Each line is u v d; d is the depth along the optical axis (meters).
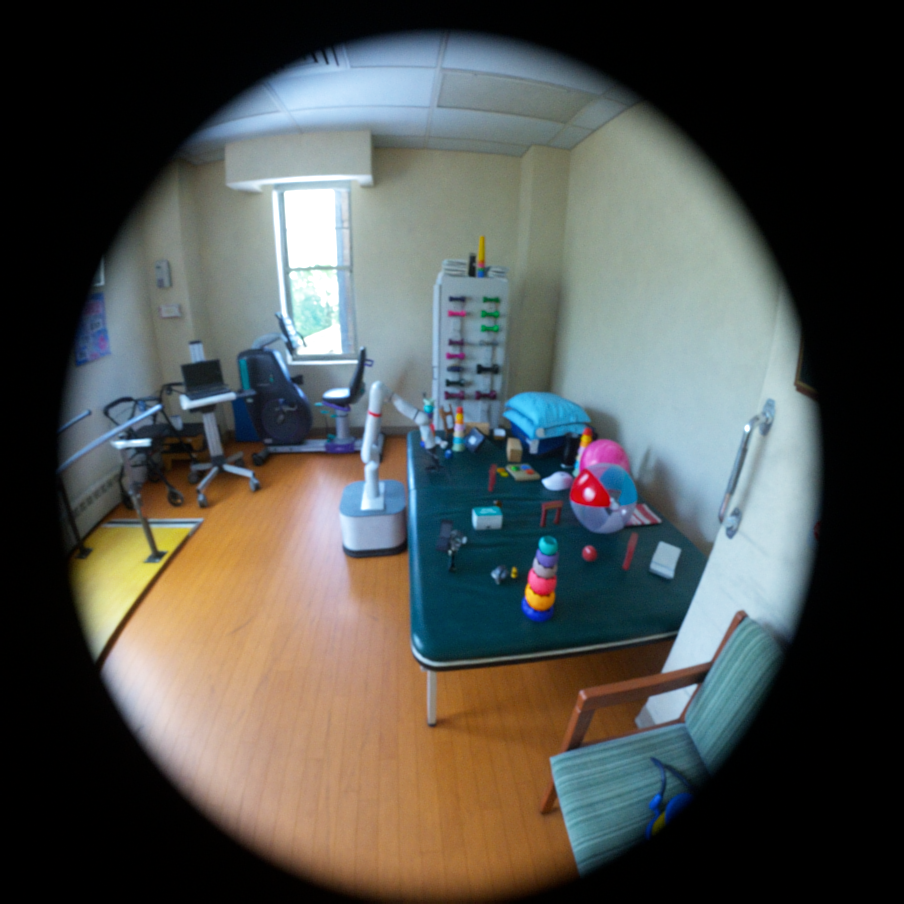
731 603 0.944
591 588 1.378
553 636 1.183
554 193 3.238
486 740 1.338
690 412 1.908
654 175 1.995
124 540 2.285
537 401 2.472
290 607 1.928
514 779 1.204
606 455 1.911
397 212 3.502
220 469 3.154
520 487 2.119
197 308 3.431
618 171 2.384
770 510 0.817
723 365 1.648
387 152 3.270
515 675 1.600
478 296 2.949
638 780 0.788
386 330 3.949
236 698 1.431
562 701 1.479
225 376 3.937
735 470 0.868
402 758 1.271
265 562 2.252
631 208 2.294
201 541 2.408
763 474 0.841
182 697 1.393
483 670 1.624
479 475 2.257
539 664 1.650
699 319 1.789
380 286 3.767
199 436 3.343
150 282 3.113
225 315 3.687
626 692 0.835
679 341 1.963
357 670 1.607
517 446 2.459
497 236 3.685
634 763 0.831
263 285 3.623
